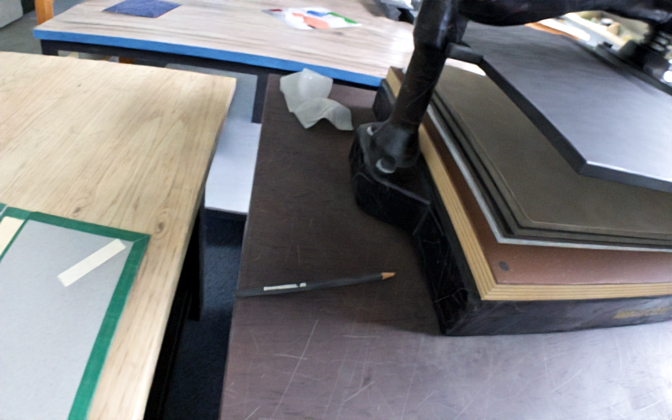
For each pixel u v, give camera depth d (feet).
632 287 0.815
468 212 0.968
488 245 0.868
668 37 0.927
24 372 0.715
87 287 0.952
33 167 1.311
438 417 0.737
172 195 1.330
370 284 1.059
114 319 0.892
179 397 2.747
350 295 1.019
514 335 0.943
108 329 0.865
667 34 0.912
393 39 3.660
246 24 3.250
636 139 0.654
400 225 1.252
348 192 1.397
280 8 3.925
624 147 0.622
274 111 1.812
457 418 0.735
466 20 0.987
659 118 0.757
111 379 0.769
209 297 3.632
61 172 1.320
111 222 1.175
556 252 0.874
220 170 4.169
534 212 0.844
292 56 2.746
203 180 1.451
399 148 1.255
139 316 0.926
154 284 1.018
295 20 3.595
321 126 1.765
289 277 1.044
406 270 1.120
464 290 0.859
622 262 0.865
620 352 0.885
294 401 0.750
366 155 1.317
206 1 3.765
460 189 1.051
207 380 2.919
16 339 0.775
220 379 2.947
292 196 1.333
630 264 0.860
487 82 1.625
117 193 1.288
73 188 1.265
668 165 0.616
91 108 1.713
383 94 1.812
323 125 1.775
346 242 1.187
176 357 2.523
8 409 0.633
